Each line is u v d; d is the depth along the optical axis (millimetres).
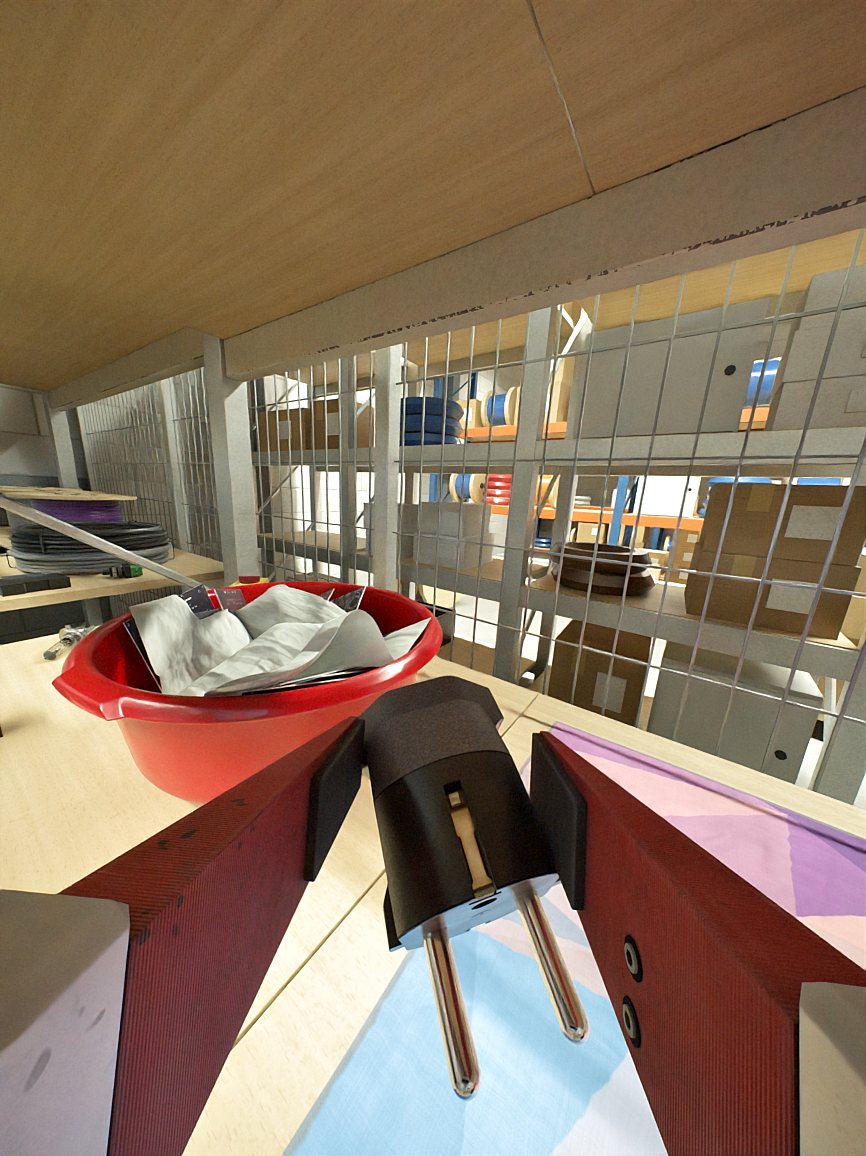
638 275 405
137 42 284
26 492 1239
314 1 254
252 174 396
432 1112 185
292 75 299
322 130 343
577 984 236
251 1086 191
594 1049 209
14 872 287
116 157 385
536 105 312
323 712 323
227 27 271
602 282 420
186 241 511
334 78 300
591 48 272
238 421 912
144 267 580
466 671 643
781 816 373
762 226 331
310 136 350
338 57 285
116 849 308
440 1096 190
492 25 262
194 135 355
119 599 2138
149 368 1104
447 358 667
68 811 340
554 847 69
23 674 566
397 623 574
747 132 328
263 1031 210
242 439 928
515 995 229
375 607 608
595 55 276
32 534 871
